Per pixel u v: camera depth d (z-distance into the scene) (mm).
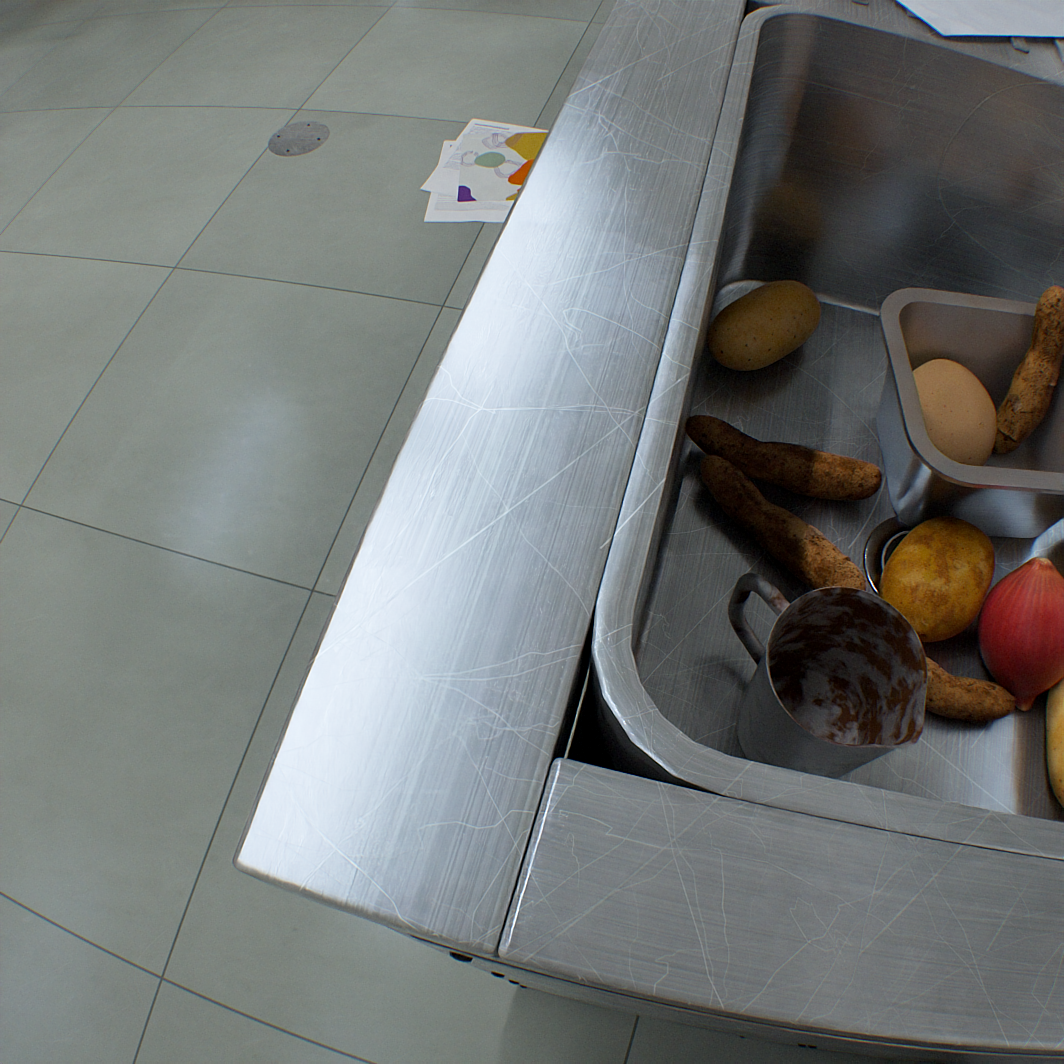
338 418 1420
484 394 307
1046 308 504
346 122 1880
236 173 1796
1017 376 546
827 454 555
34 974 961
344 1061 926
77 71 2171
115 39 2264
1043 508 505
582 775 238
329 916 1022
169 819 1084
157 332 1544
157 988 964
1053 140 479
